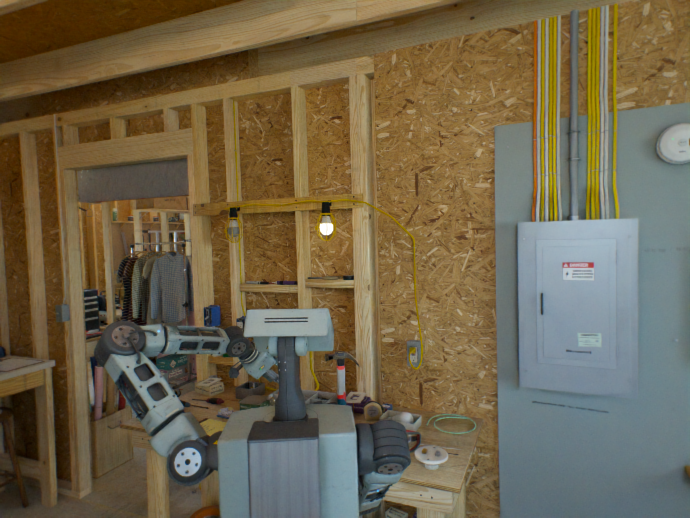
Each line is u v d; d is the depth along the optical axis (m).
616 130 1.667
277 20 1.859
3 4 1.578
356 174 2.113
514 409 1.865
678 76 1.609
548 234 1.690
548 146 1.763
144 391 1.064
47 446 2.898
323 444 0.964
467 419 1.925
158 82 2.550
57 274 3.084
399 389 2.075
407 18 2.070
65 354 3.095
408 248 2.023
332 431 0.979
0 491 3.121
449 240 1.949
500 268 1.856
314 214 2.298
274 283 2.385
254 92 2.307
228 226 2.347
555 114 1.748
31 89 2.466
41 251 3.118
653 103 1.641
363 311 2.137
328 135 2.244
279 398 1.027
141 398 1.078
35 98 3.085
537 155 1.775
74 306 2.949
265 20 1.881
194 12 2.014
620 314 1.614
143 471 3.306
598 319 1.639
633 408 1.701
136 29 2.155
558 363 1.699
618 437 1.725
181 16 2.047
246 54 2.314
